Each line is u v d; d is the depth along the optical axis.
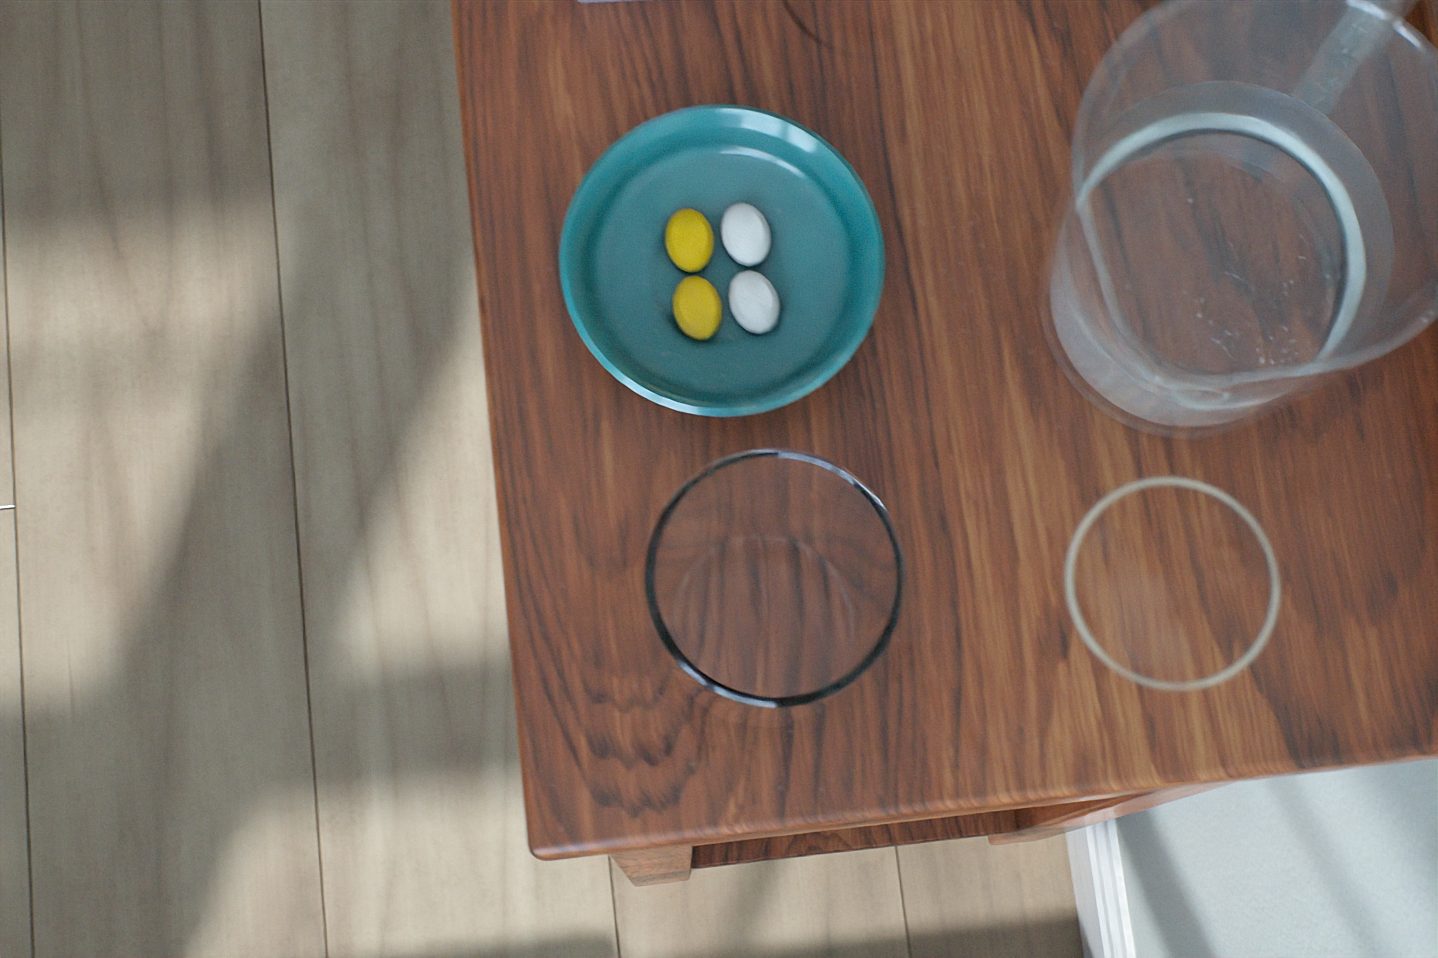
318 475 1.361
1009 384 0.592
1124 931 1.216
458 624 1.341
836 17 0.615
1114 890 1.225
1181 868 1.080
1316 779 0.841
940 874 1.311
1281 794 0.891
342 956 1.296
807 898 1.307
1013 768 0.569
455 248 1.396
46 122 1.411
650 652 0.574
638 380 0.568
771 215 0.593
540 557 0.580
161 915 1.300
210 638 1.337
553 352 0.592
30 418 1.367
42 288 1.386
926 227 0.602
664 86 0.610
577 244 0.578
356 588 1.345
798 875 1.310
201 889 1.304
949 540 0.582
